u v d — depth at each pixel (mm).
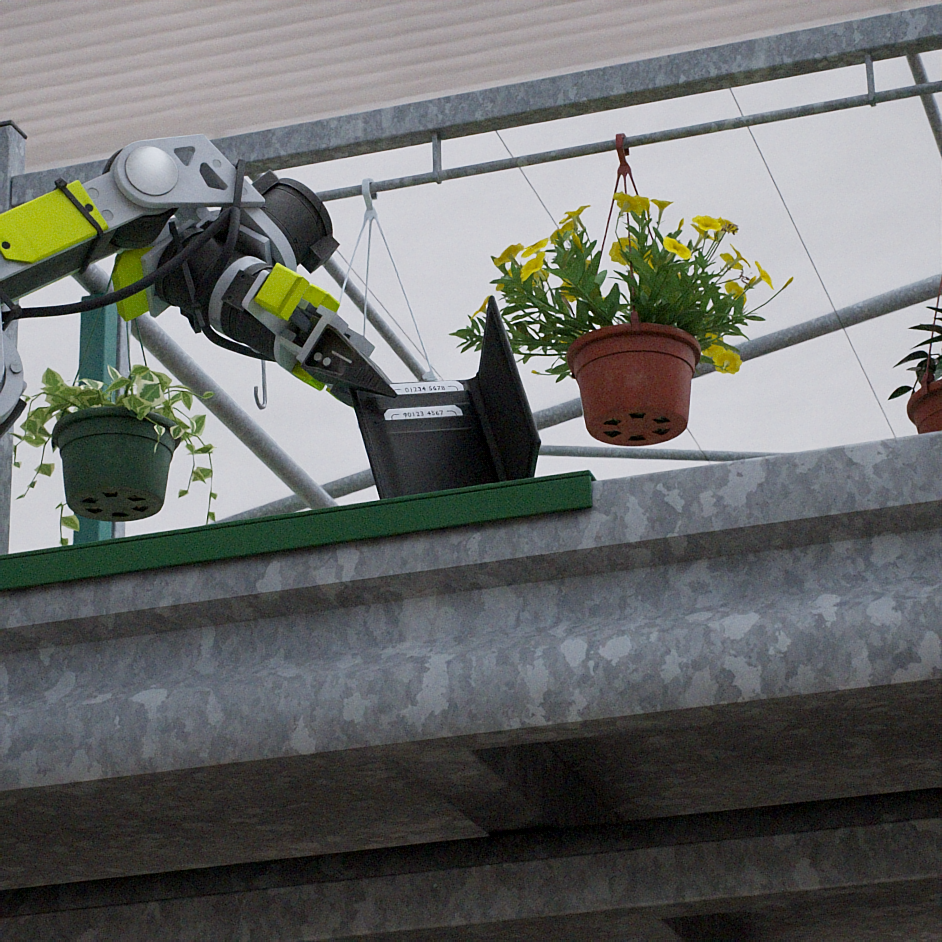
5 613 1402
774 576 1296
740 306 2955
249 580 1366
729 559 1306
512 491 1334
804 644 1257
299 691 1327
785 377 7698
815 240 7057
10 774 1359
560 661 1291
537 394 7489
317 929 1436
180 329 6787
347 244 6598
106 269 6489
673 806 1685
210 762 1330
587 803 1630
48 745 1358
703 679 1266
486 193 6523
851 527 1287
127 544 1390
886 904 1918
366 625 1352
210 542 1375
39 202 1876
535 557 1324
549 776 1559
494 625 1331
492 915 1409
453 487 1834
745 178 6724
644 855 1396
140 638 1388
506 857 1541
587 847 1528
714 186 6726
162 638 1384
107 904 1605
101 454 3047
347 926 1431
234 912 1453
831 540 1292
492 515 1333
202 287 1894
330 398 7266
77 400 3135
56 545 7695
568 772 1599
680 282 2952
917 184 6909
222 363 6979
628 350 2888
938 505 1272
